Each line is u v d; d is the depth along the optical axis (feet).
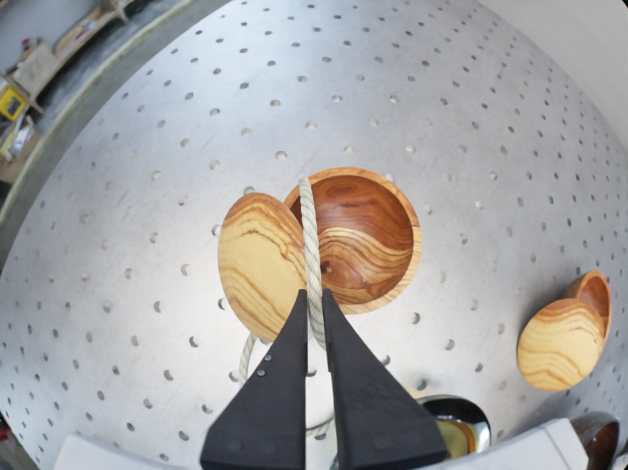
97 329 0.814
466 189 0.949
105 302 0.837
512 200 0.947
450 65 1.090
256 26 1.115
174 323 0.834
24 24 2.511
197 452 0.734
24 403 0.689
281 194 0.929
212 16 1.143
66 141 4.282
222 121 0.987
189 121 0.988
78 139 0.980
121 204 0.914
